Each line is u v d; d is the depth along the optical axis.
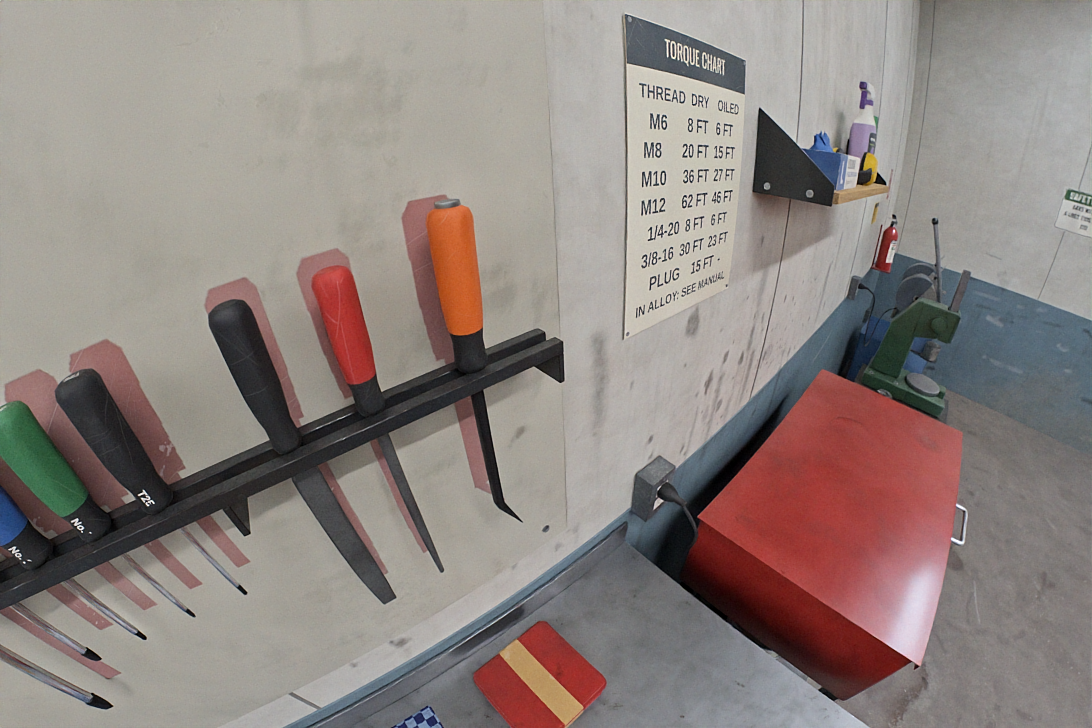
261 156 0.185
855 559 0.645
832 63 0.706
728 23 0.422
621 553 0.781
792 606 0.661
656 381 0.632
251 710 0.312
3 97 0.078
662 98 0.398
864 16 0.790
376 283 0.267
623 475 0.691
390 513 0.353
